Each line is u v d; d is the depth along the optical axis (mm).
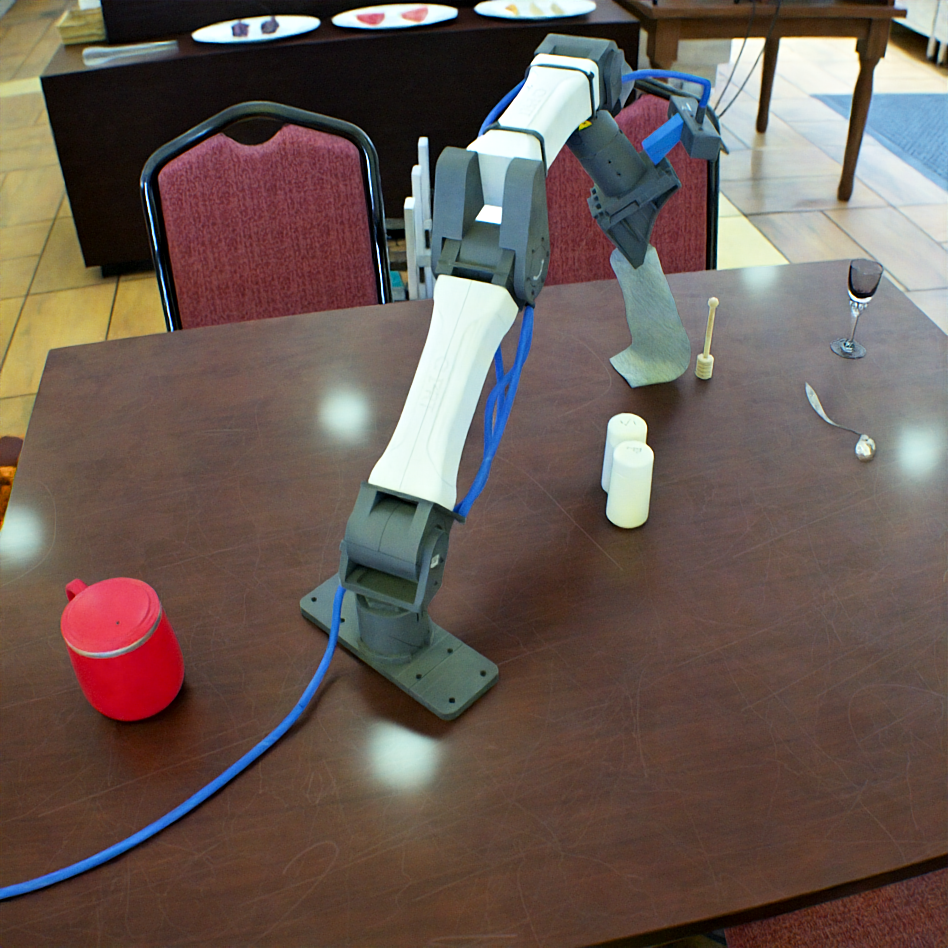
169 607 942
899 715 824
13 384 2625
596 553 991
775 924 961
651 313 1176
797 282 1424
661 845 739
